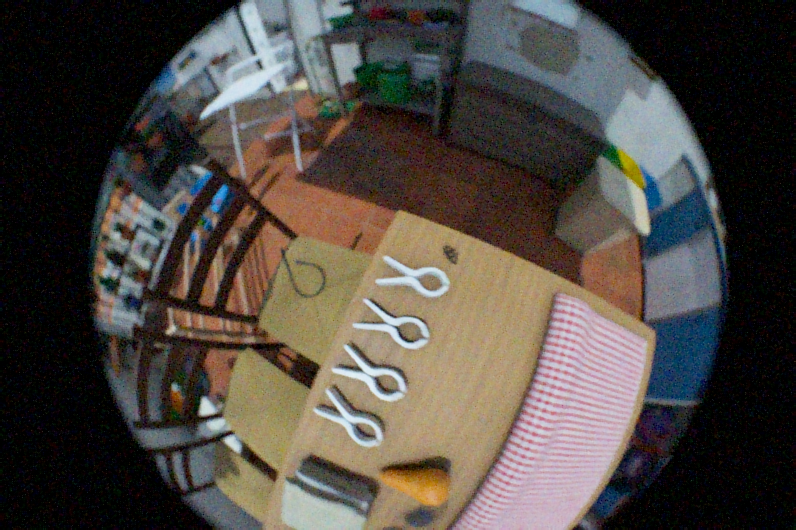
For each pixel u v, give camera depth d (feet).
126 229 1.912
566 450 0.805
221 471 1.364
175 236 0.978
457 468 0.858
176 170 5.465
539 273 1.185
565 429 0.852
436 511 0.756
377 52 3.909
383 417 0.965
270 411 1.760
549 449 0.804
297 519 0.539
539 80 3.143
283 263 2.261
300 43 3.663
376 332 1.103
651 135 2.199
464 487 0.812
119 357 1.220
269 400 1.800
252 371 1.880
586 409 0.880
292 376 3.194
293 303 2.133
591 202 2.670
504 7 1.700
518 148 3.870
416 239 1.261
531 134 3.382
